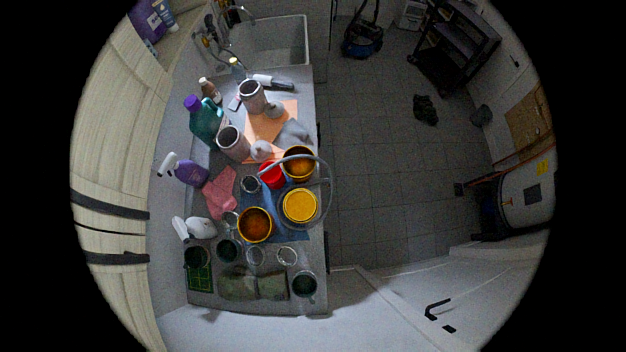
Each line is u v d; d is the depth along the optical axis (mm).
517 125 1280
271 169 680
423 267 1310
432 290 833
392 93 1989
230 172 802
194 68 826
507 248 821
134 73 201
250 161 816
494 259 908
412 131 1850
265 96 838
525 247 638
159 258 544
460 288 717
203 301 641
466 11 1104
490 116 1677
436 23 1515
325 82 2030
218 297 650
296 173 713
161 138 625
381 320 530
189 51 754
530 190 817
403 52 2207
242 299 611
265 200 768
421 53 1959
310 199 660
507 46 1063
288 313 638
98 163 151
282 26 1264
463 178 1698
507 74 1252
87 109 115
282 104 859
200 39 834
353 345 403
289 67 971
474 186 1670
